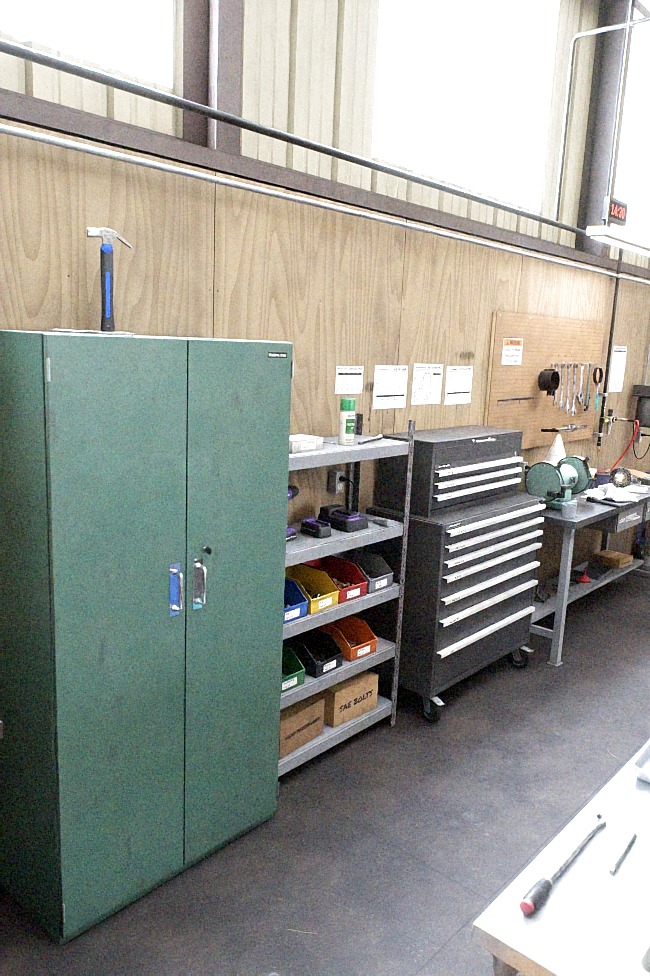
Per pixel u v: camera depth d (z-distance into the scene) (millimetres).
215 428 2398
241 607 2616
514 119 4679
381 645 3614
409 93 3891
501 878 2675
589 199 5575
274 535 2681
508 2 4426
